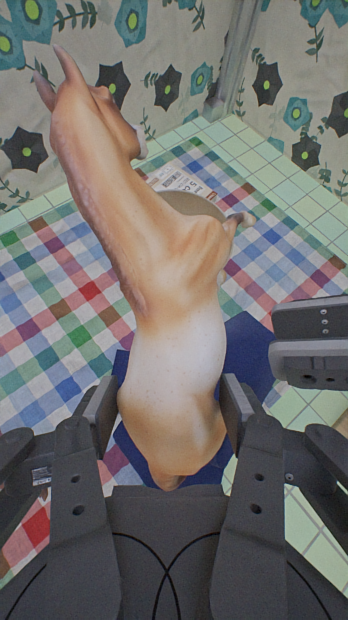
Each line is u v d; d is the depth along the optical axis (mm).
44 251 503
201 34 513
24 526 351
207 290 120
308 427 91
